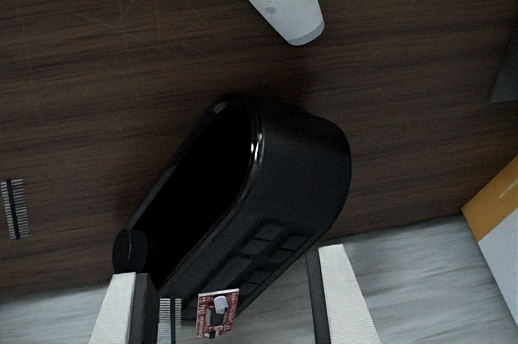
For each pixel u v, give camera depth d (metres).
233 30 0.283
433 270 0.446
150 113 0.310
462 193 0.436
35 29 0.256
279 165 0.276
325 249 0.093
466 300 0.431
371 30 0.302
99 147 0.319
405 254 0.454
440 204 0.440
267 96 0.320
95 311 0.416
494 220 0.424
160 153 0.333
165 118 0.315
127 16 0.264
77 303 0.419
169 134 0.324
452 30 0.314
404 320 0.421
